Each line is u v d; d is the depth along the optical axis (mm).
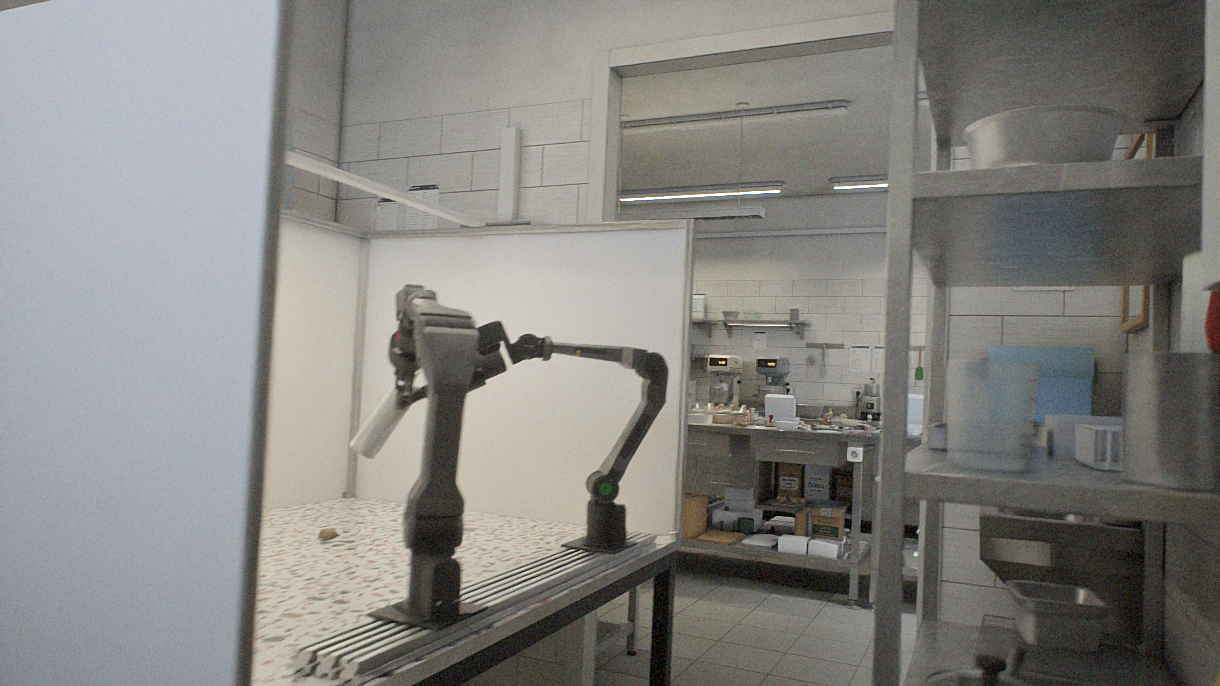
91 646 905
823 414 6748
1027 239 1274
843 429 4606
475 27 3091
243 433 833
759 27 2629
